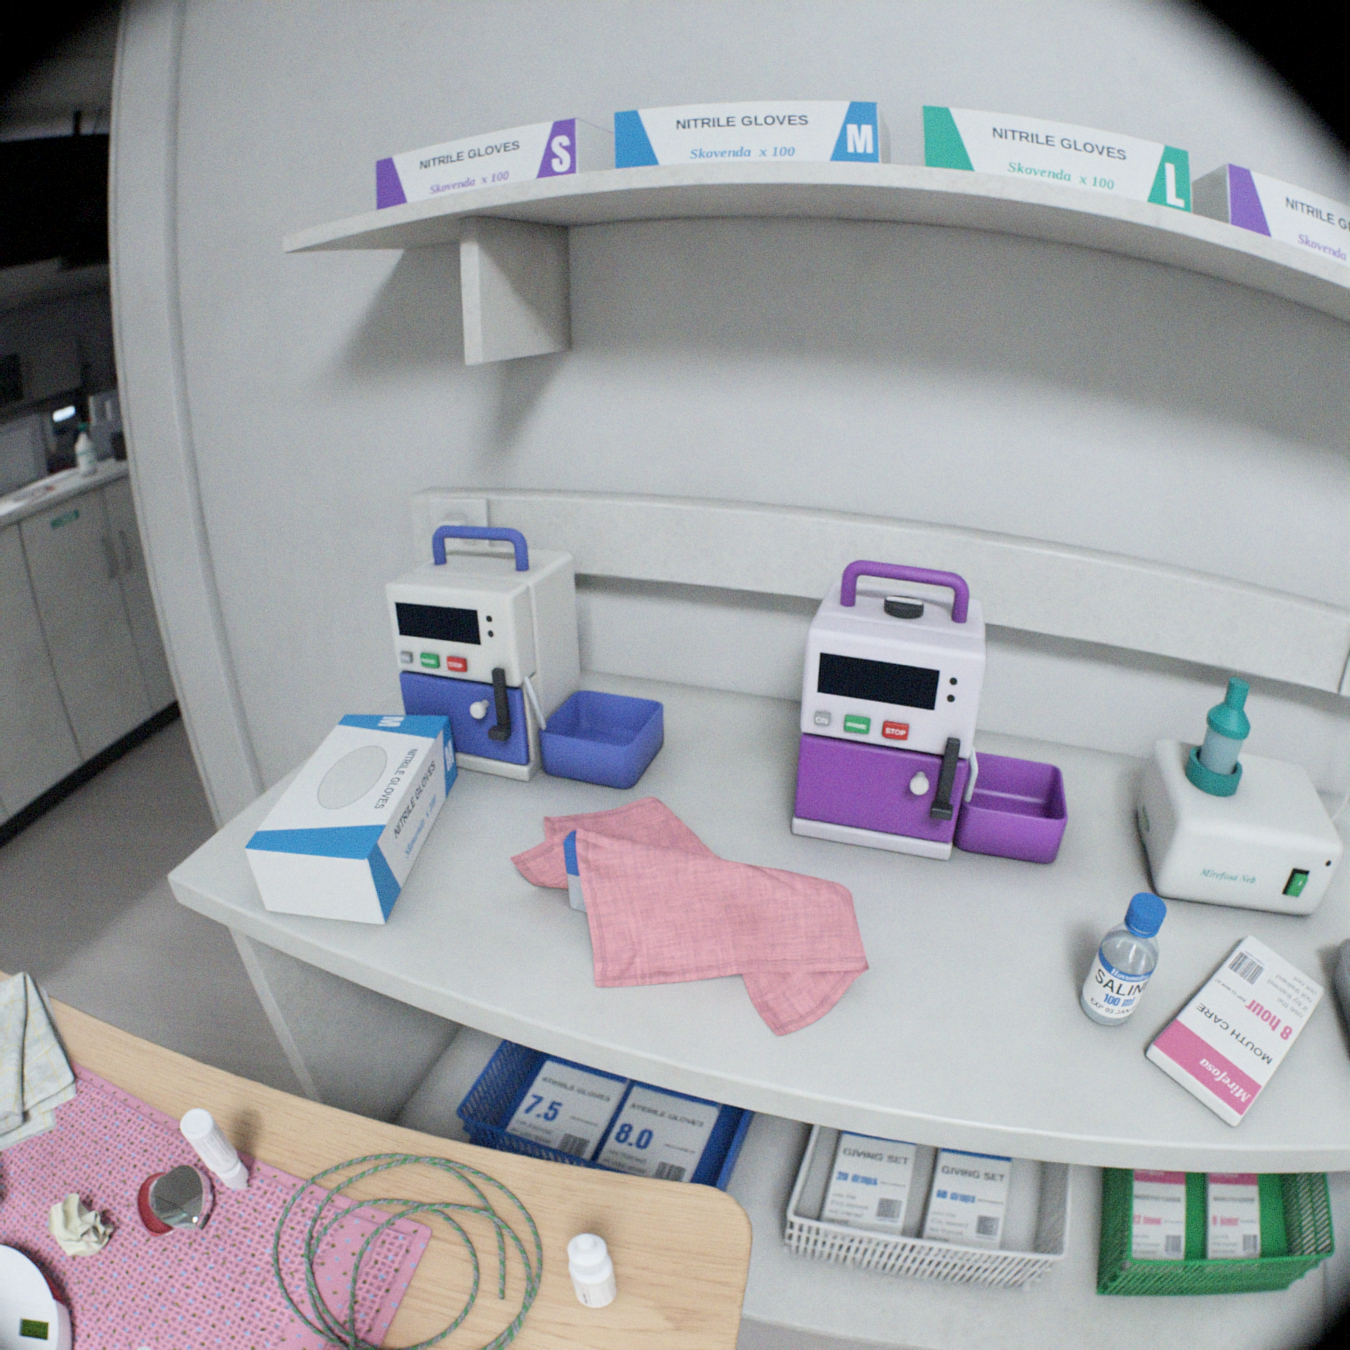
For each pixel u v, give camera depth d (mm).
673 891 603
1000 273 673
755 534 857
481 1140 998
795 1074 512
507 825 772
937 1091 487
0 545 1960
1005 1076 490
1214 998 498
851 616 679
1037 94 555
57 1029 555
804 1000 562
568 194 571
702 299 799
